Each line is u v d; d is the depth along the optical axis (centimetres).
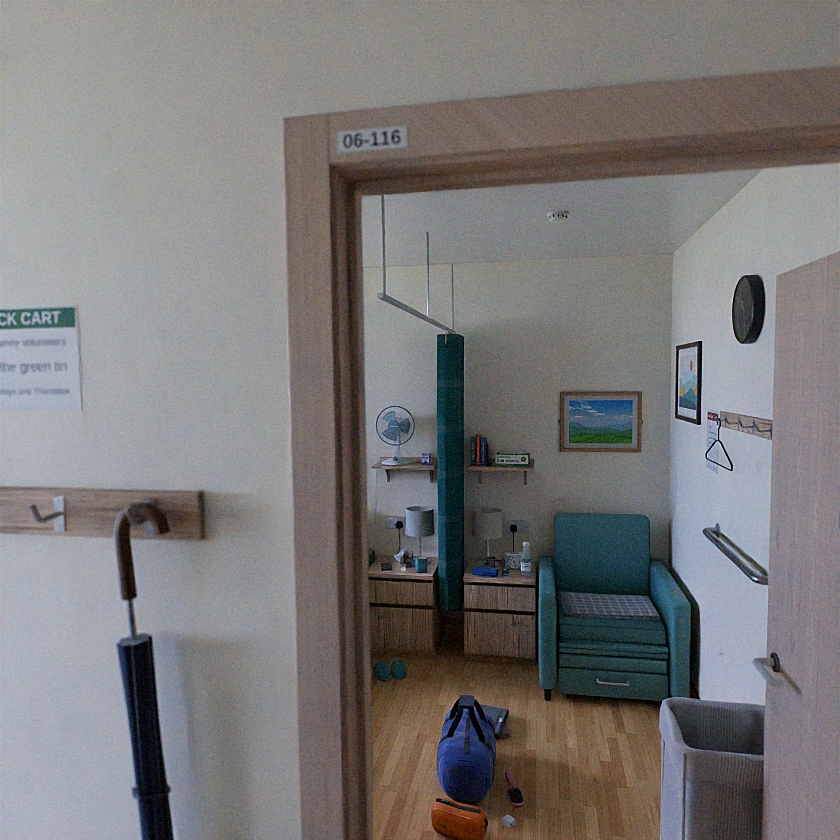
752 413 253.2
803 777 160.6
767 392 236.5
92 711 97.5
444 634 449.6
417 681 382.2
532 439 430.1
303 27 84.0
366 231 334.9
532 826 257.7
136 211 90.3
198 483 91.5
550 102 77.7
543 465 430.0
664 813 224.2
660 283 408.0
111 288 91.9
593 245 377.9
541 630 350.7
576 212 301.3
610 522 408.2
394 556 434.2
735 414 269.3
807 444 158.1
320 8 83.4
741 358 267.0
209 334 89.6
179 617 93.6
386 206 286.7
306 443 86.7
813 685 155.1
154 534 87.8
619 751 308.4
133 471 93.3
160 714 95.3
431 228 329.9
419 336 439.7
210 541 91.8
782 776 173.3
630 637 350.0
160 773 91.2
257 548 90.5
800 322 161.9
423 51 81.3
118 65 89.3
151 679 90.5
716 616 304.5
